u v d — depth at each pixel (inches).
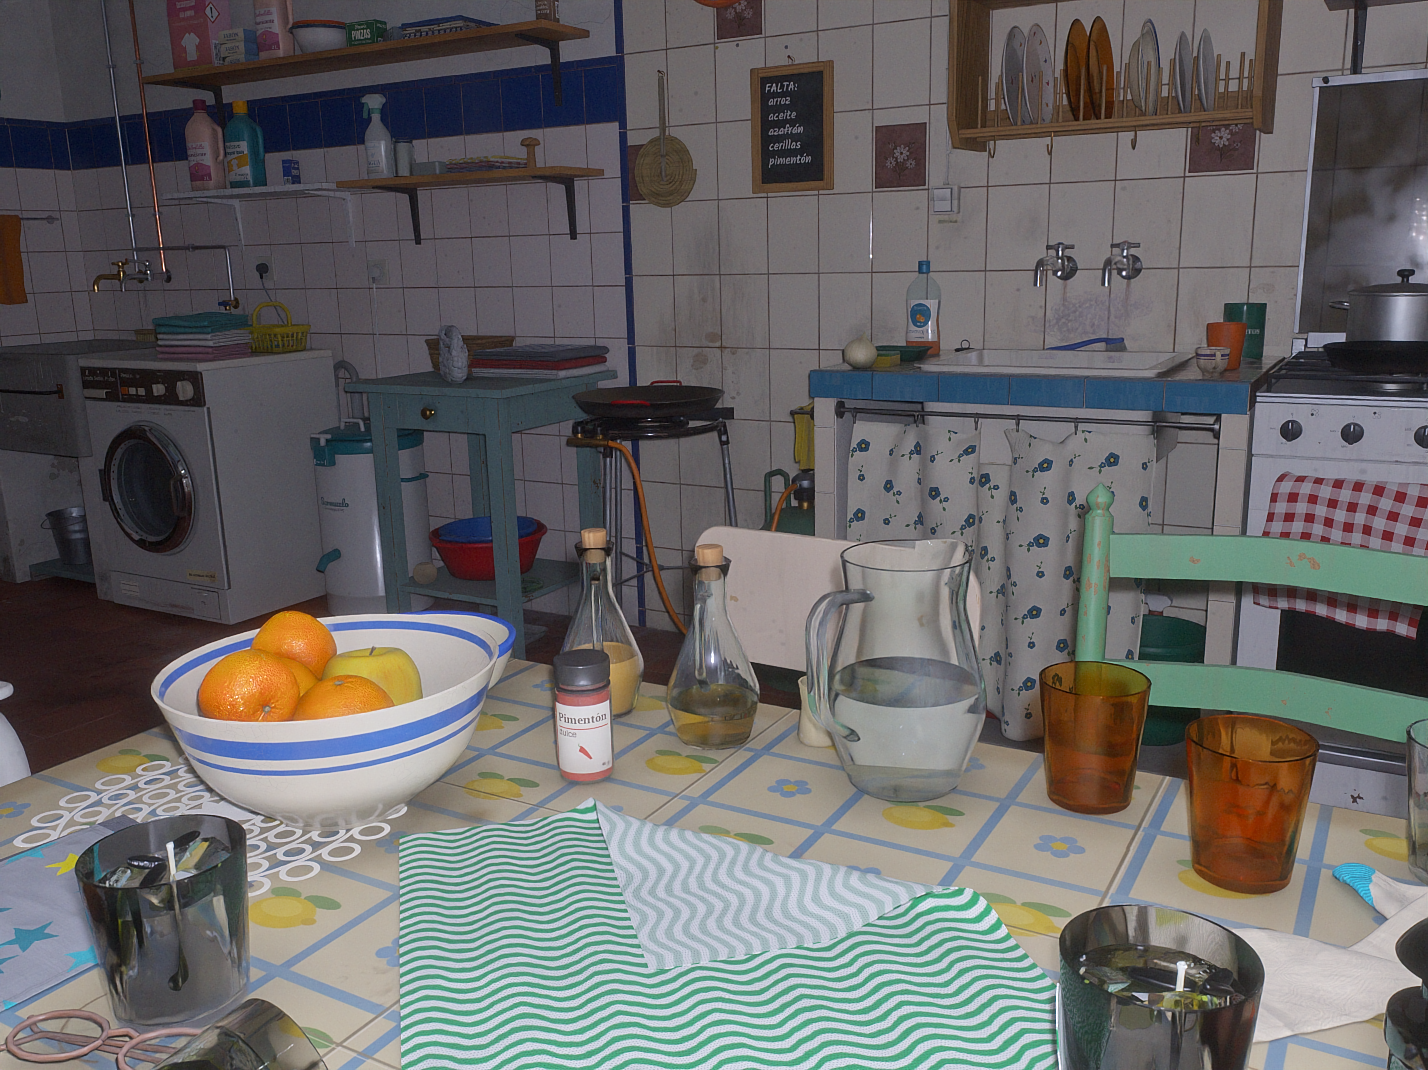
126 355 161.19
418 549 154.86
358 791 32.11
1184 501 115.93
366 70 154.58
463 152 149.70
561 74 140.39
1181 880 30.33
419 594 155.76
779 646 57.51
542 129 143.25
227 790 32.29
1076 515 99.73
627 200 139.34
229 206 172.15
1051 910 29.12
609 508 123.29
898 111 121.79
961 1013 25.19
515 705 43.27
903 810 34.47
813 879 29.69
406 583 143.90
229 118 168.50
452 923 29.10
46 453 165.32
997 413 102.15
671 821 34.16
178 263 179.99
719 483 141.34
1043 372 99.32
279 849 33.07
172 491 148.92
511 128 145.43
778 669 128.17
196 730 31.25
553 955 27.69
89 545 180.32
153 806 35.89
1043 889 30.07
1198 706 48.52
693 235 136.21
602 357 142.92
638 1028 25.00
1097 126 105.00
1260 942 26.93
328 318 167.08
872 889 28.81
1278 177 106.31
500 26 132.85
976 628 51.83
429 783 34.18
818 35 124.26
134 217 182.75
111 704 129.34
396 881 31.25
